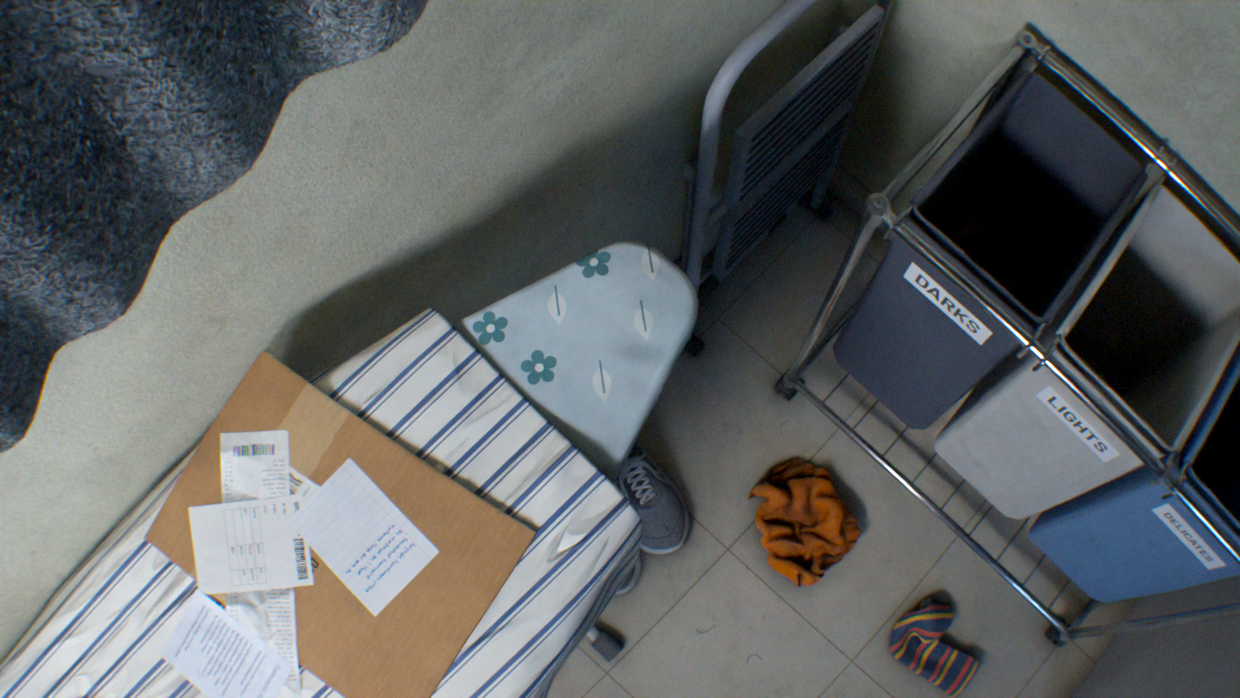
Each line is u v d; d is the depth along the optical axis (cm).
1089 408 95.2
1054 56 114.1
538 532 76.5
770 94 148.5
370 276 91.8
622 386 81.3
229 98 18.5
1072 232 127.1
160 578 75.3
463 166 91.2
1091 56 108.3
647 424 172.3
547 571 75.4
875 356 139.4
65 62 14.6
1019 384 111.7
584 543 76.4
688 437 171.4
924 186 104.1
